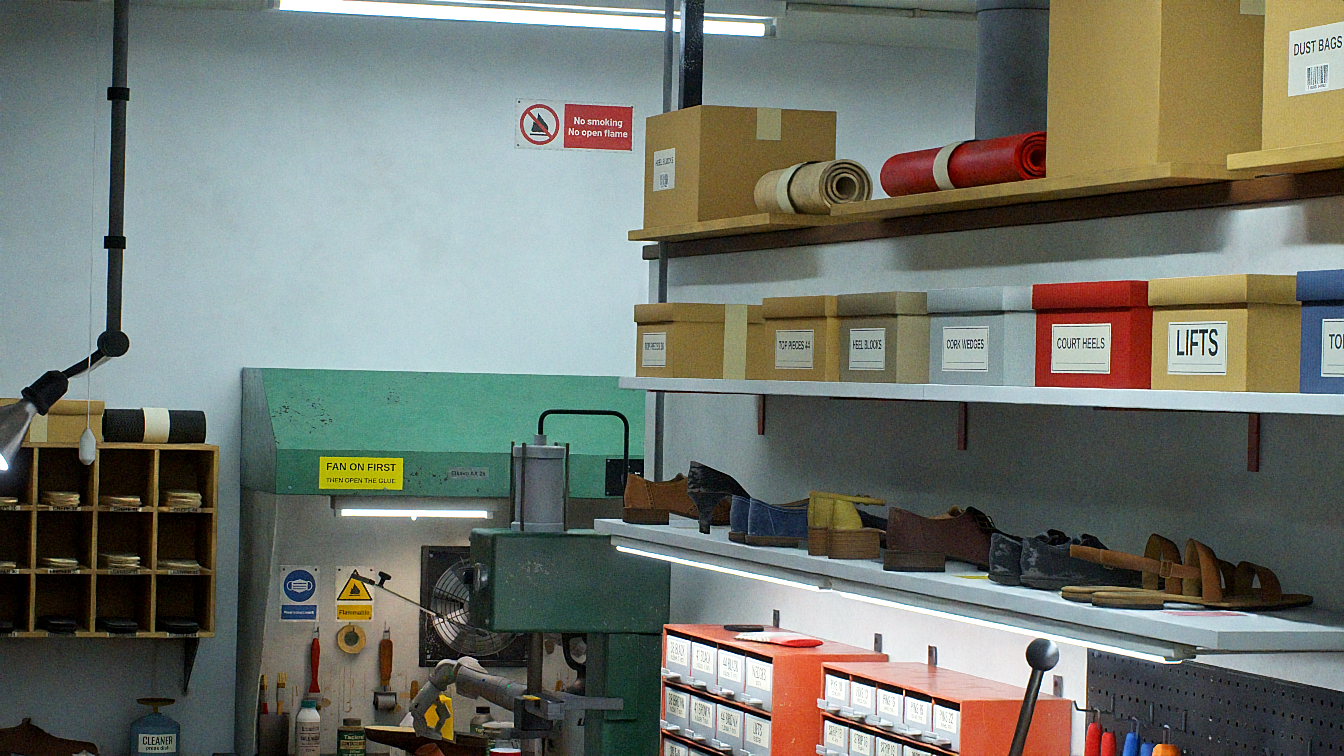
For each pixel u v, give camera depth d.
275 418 8.043
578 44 8.690
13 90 8.280
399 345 8.561
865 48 8.914
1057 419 4.875
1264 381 3.746
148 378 8.380
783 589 6.046
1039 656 4.110
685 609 6.621
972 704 4.753
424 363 8.580
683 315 5.866
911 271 5.461
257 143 8.454
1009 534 5.038
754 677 5.561
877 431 5.597
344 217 8.518
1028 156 4.933
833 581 4.899
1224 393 3.766
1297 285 3.626
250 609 8.258
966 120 8.997
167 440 8.203
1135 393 3.994
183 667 8.409
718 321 5.882
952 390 4.562
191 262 8.408
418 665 8.506
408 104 8.563
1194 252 4.450
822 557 5.001
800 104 8.863
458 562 8.598
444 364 8.595
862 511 5.322
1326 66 3.920
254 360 8.455
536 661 6.477
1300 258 4.161
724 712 5.713
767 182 6.208
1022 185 4.761
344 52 8.515
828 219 5.884
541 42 8.662
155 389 8.385
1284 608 4.019
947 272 5.308
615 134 8.716
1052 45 4.704
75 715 8.334
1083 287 4.176
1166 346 3.957
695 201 6.312
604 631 6.435
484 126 8.620
